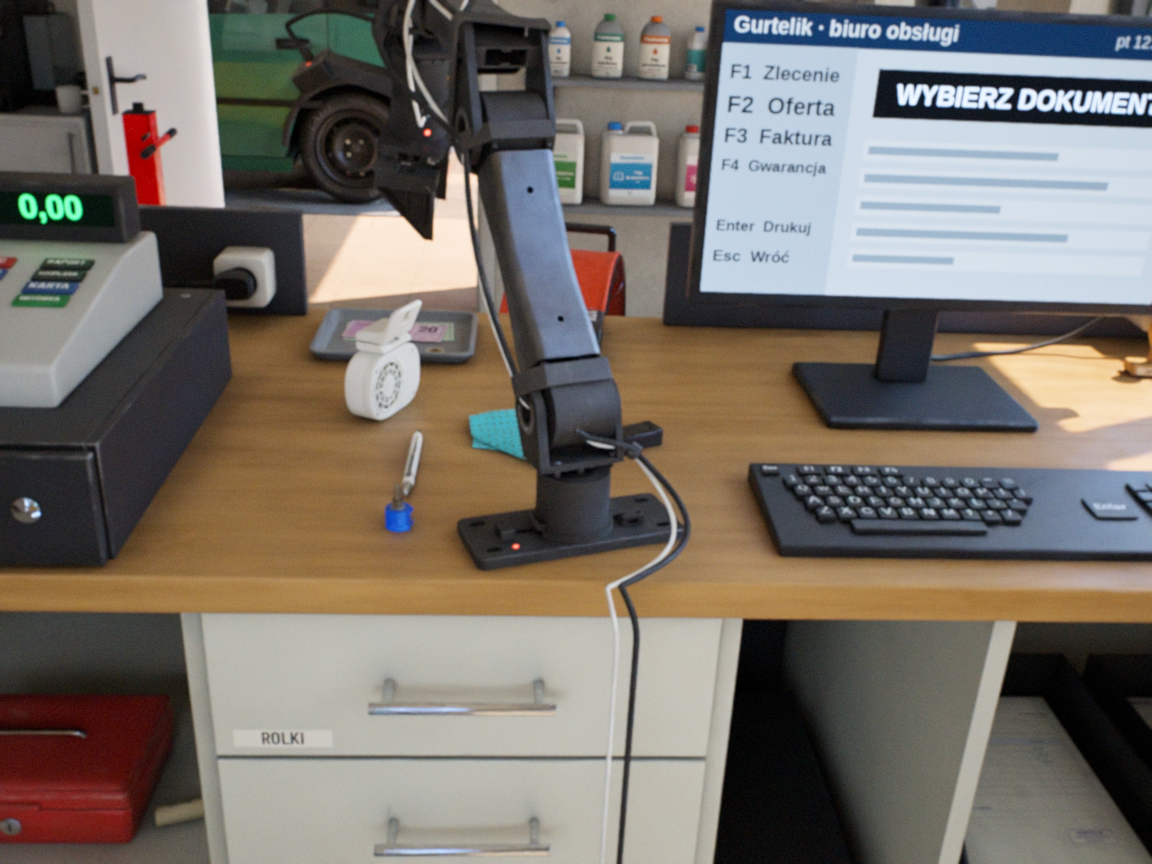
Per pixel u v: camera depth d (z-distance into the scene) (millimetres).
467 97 962
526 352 945
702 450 1156
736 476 1103
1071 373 1418
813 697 1575
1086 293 1257
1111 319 1548
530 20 967
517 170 967
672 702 980
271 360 1336
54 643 1518
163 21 3412
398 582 903
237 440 1128
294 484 1046
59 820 1173
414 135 1218
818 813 1356
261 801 1003
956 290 1248
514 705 928
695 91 3779
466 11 941
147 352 1051
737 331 1512
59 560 889
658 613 926
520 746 992
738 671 1764
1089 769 1368
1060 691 1483
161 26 3394
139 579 890
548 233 971
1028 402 1320
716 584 919
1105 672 1453
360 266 5094
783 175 1186
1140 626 1676
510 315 969
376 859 1038
